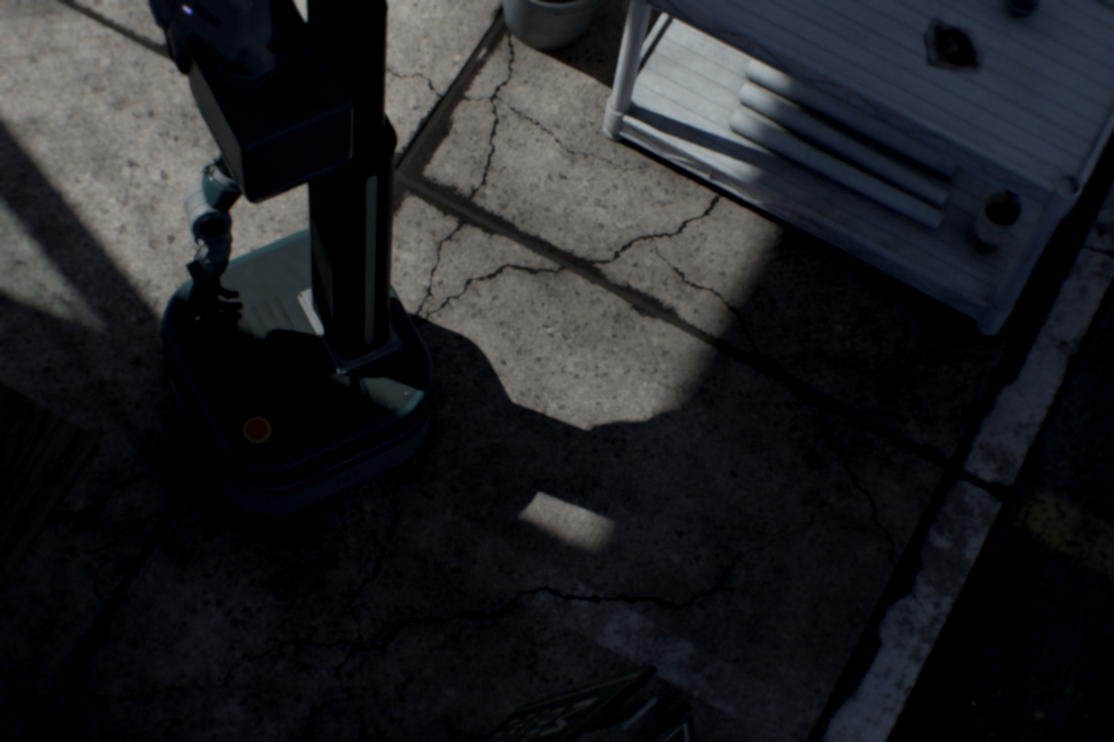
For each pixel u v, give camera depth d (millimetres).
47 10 4416
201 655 3924
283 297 3940
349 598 3985
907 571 4084
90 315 4164
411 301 4223
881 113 3868
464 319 4217
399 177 4332
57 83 4352
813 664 4001
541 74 4439
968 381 4244
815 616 4037
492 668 3954
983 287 4229
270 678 3917
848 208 4273
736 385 4205
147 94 4357
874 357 4249
